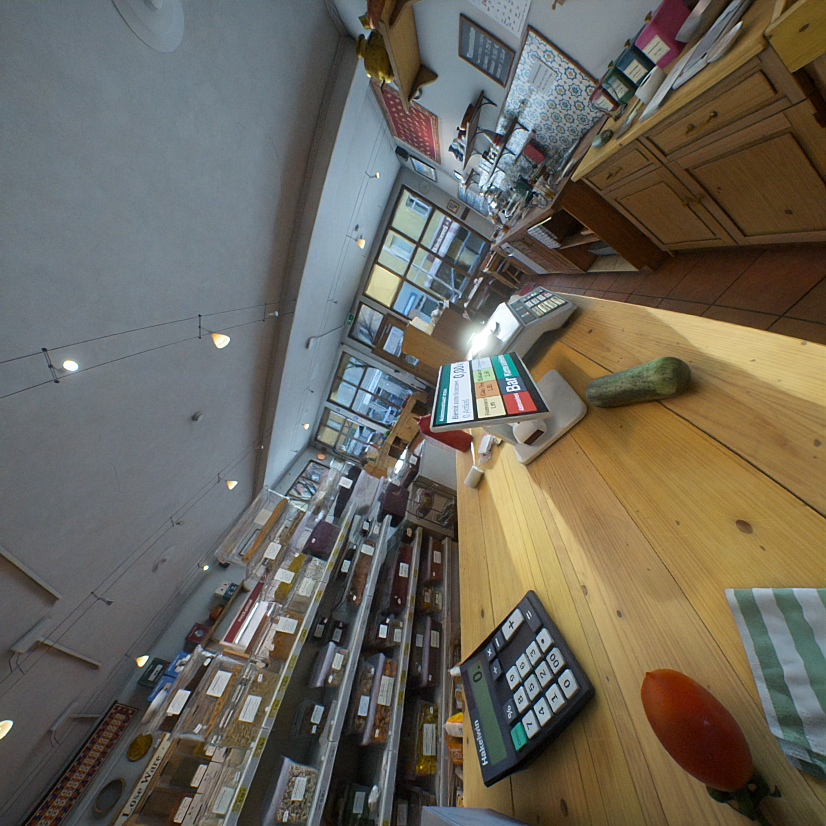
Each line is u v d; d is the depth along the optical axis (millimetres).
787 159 576
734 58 451
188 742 2031
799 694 130
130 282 1301
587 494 363
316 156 2118
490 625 412
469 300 4459
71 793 2253
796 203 662
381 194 3989
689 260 1319
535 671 286
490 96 1593
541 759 246
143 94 917
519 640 332
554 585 342
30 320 955
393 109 2433
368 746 1311
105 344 1324
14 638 1393
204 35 974
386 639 1480
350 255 4100
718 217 928
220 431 2942
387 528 2041
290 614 1357
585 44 943
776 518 180
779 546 171
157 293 1485
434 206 4487
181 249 1492
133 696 3002
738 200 800
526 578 393
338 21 1511
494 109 1700
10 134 669
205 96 1139
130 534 2174
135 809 1631
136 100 908
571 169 1332
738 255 1060
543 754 247
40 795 2155
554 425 480
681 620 206
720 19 507
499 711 300
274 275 2531
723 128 619
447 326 2816
